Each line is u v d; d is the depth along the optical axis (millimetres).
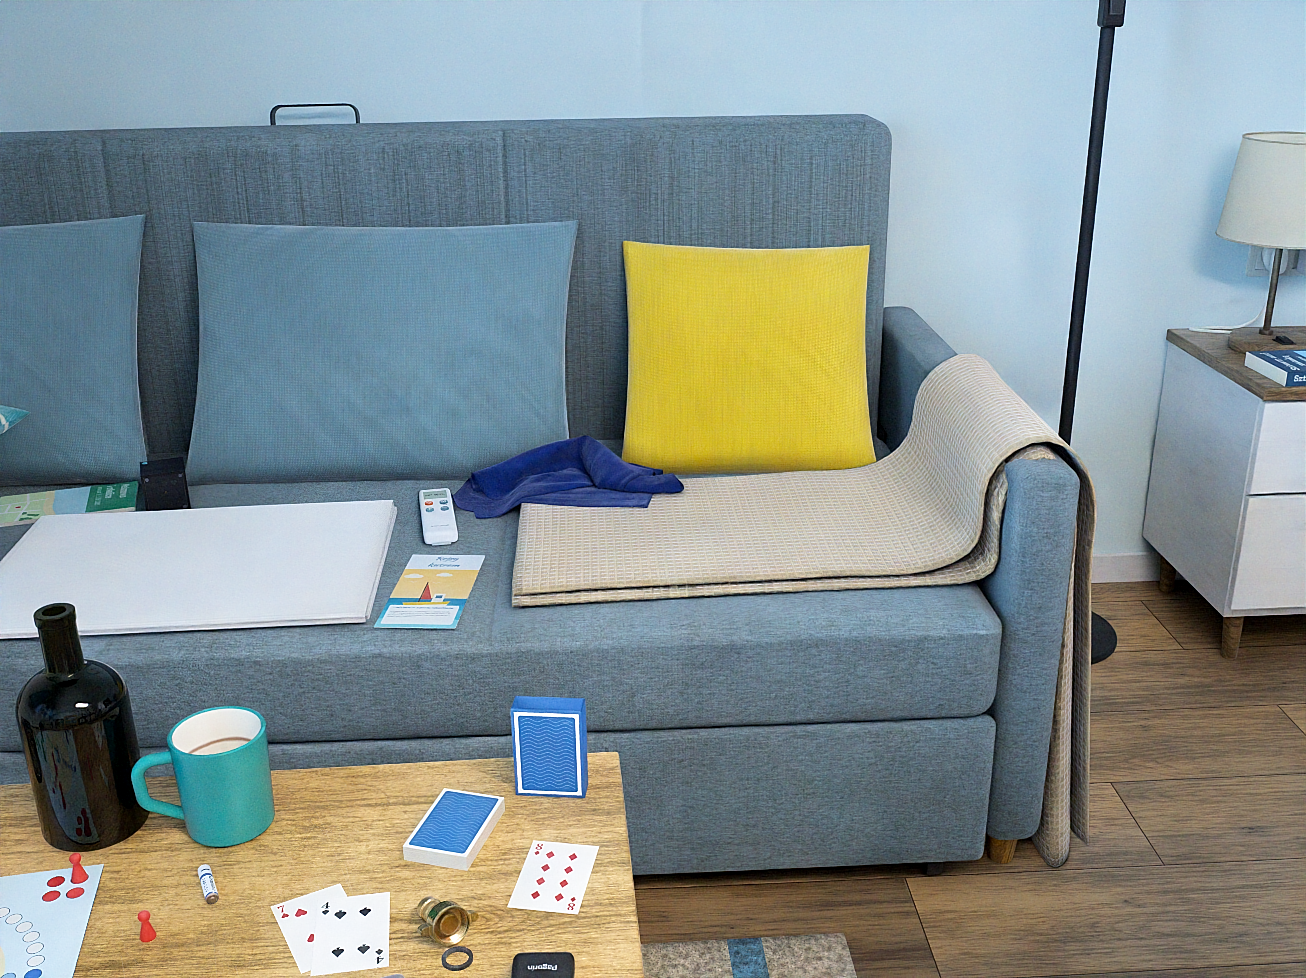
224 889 1070
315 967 982
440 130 2060
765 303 2046
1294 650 2328
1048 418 2475
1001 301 2387
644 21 2179
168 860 1106
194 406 2184
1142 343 2429
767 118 2125
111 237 2024
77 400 1986
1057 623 1616
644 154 2072
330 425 1972
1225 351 2260
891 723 1636
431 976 974
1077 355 2190
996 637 1590
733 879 1761
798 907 1706
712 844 1678
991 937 1647
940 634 1578
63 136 2043
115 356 2013
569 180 2080
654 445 2009
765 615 1591
